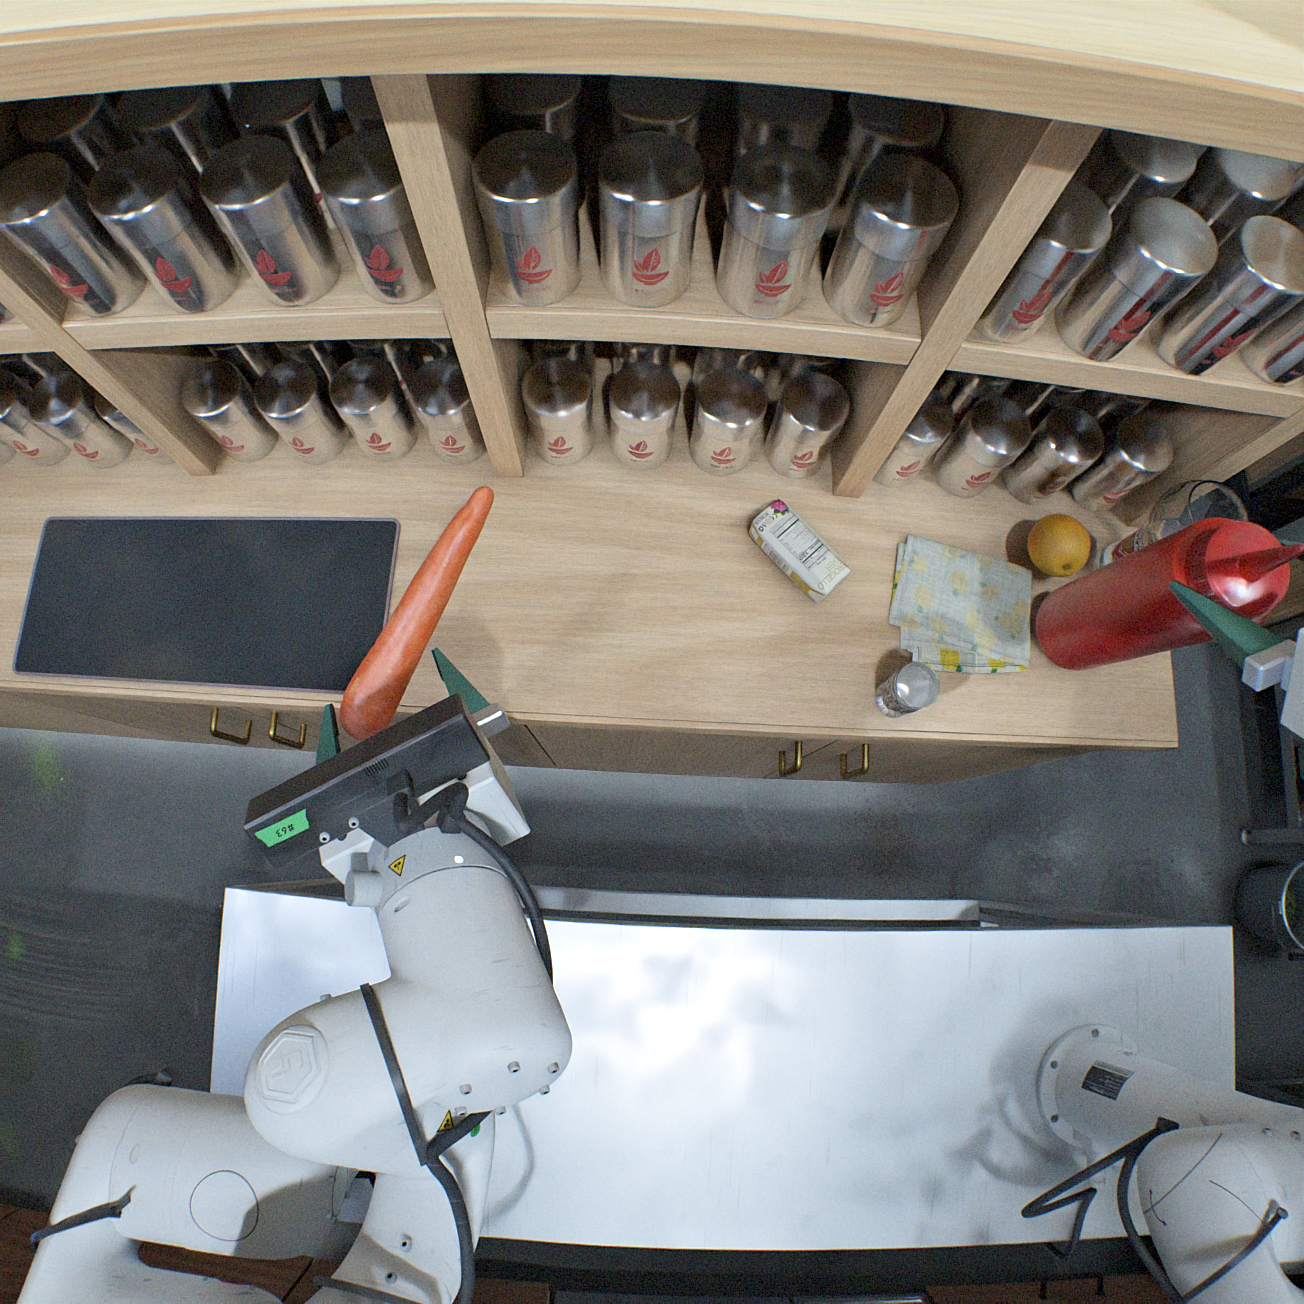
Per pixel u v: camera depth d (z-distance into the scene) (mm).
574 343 717
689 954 724
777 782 1452
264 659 756
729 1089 697
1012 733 747
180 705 916
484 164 438
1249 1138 429
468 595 773
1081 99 279
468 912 362
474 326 548
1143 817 1437
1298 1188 397
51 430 714
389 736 371
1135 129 289
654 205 433
